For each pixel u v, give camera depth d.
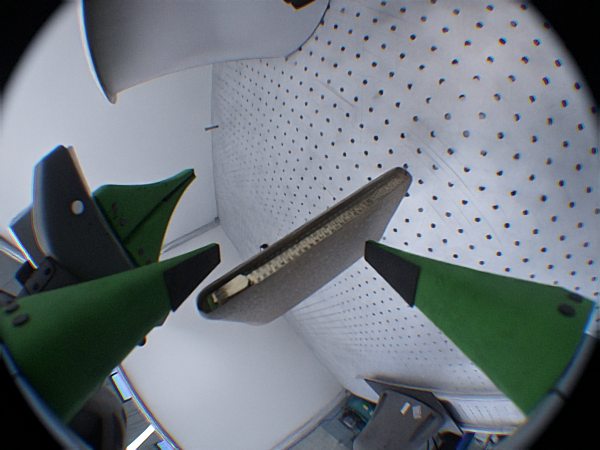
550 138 0.054
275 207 0.479
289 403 0.717
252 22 0.126
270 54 0.209
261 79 0.300
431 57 0.109
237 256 1.068
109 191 0.067
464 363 0.200
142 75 0.122
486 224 0.139
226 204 0.832
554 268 0.074
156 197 0.105
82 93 0.196
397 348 0.336
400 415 0.289
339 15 0.140
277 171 0.401
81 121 0.242
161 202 0.116
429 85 0.127
